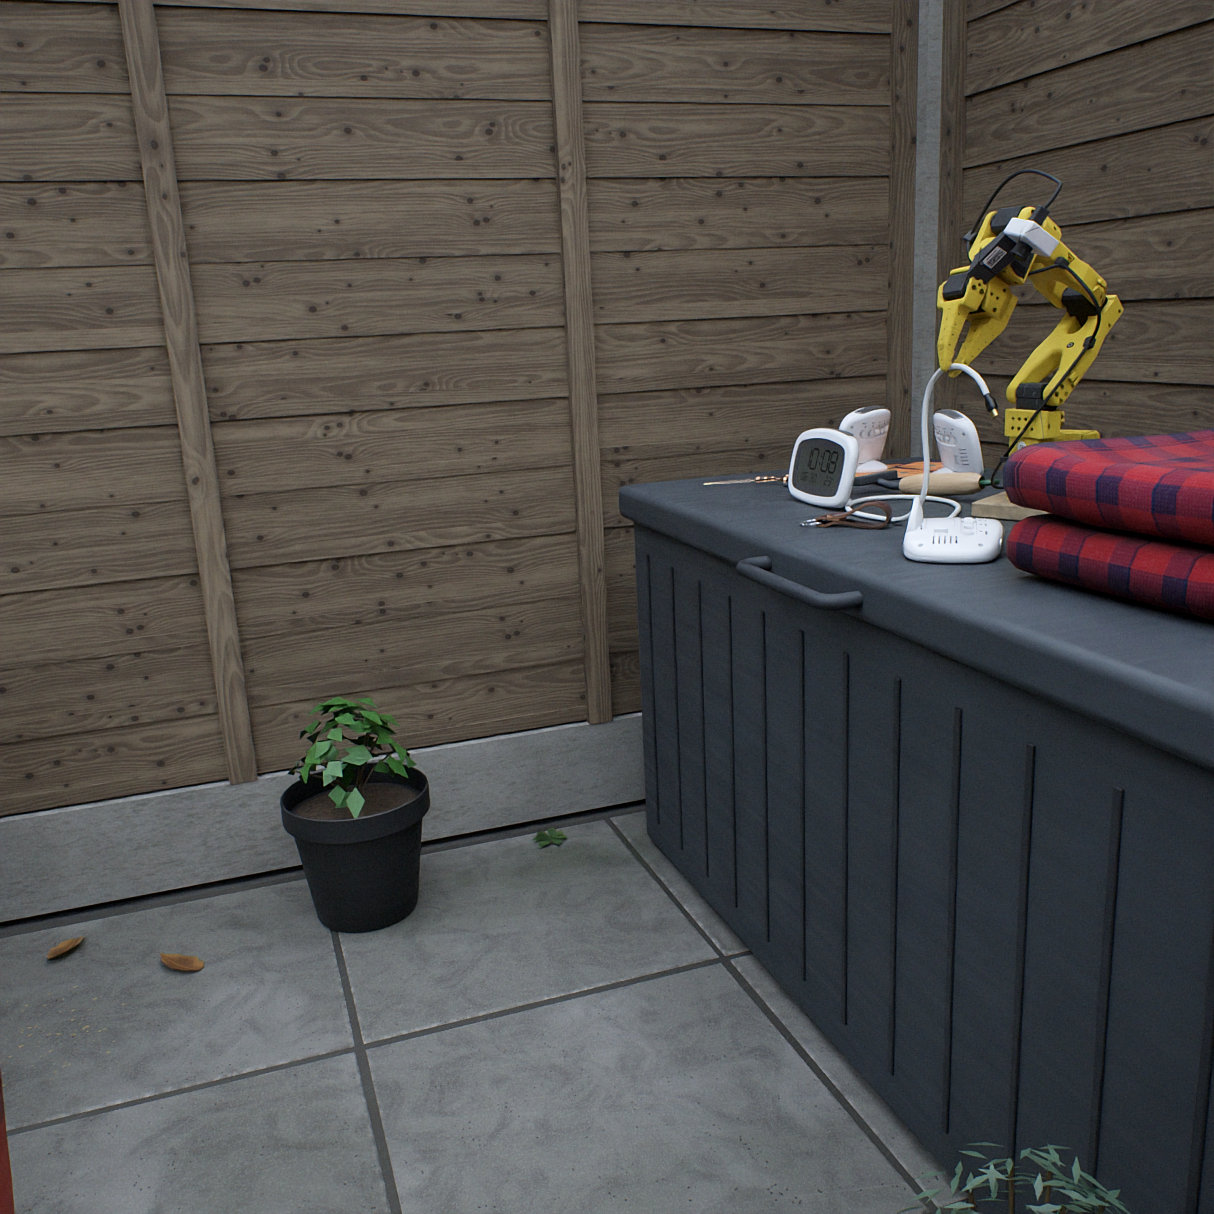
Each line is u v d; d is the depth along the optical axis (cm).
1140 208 145.7
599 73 164.3
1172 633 79.9
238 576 163.0
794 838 125.5
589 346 171.0
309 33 150.6
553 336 170.5
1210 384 138.9
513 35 159.2
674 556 149.0
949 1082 101.6
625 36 164.4
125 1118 119.4
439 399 166.6
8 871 159.9
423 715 176.9
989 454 181.4
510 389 169.9
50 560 154.0
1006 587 94.7
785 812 126.9
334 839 146.8
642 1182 107.2
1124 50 145.5
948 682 94.1
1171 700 69.6
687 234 173.7
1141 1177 79.6
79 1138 116.7
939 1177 106.2
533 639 180.1
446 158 159.7
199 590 161.6
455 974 143.0
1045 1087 88.7
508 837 180.7
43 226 145.2
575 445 173.7
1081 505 88.9
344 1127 116.5
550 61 161.3
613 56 164.5
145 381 153.2
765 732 128.8
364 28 152.7
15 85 140.6
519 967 143.8
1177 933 73.5
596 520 177.6
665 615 154.9
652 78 167.1
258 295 155.4
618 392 175.6
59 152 143.9
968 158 176.3
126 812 163.5
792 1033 128.4
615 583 182.6
